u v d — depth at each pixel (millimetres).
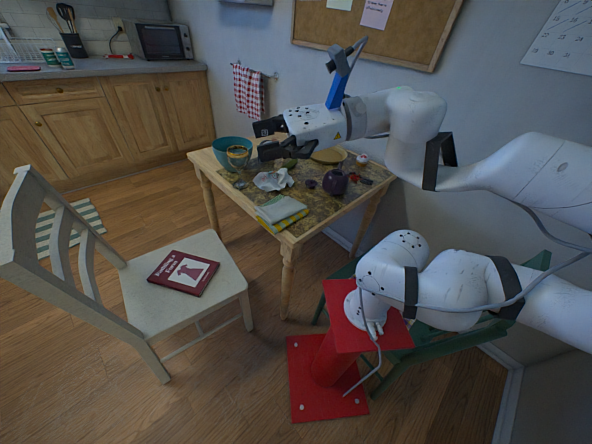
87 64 1714
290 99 1546
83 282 647
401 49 959
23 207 552
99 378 1044
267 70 1584
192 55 2175
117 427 931
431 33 868
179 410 986
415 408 1064
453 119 946
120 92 1813
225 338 1217
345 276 1037
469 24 797
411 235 460
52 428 913
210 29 1842
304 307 1385
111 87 1758
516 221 941
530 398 1014
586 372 870
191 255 1027
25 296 1289
